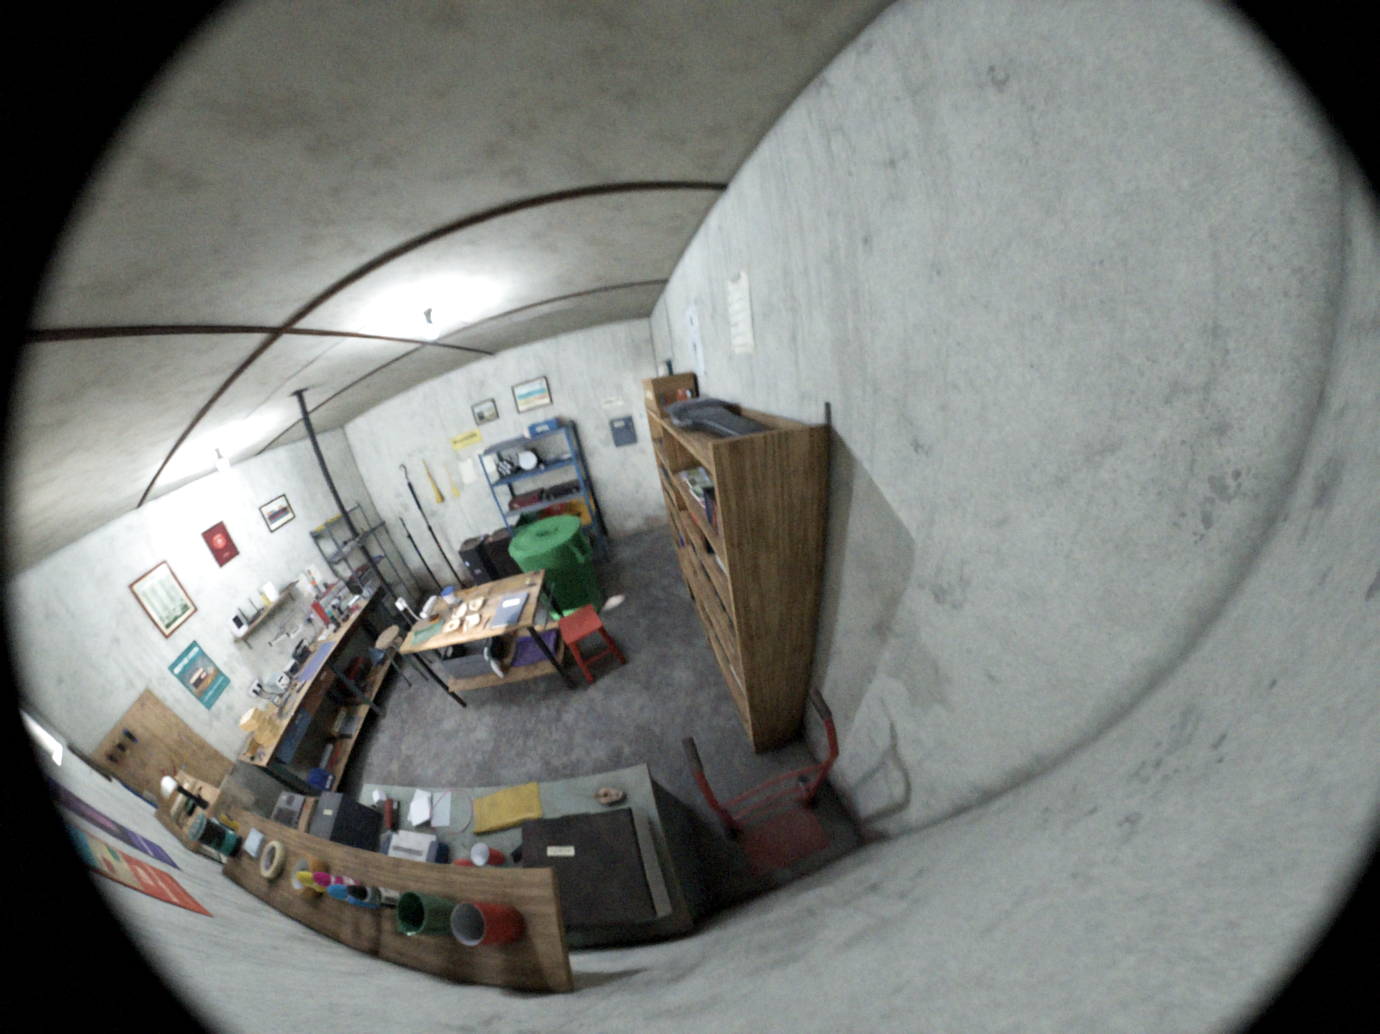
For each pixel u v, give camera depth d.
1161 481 0.115
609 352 2.871
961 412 0.357
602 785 0.801
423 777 1.076
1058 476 0.239
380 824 0.389
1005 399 0.283
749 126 0.367
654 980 0.130
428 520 2.800
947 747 0.473
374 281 0.433
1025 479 0.286
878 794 0.776
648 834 0.627
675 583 2.959
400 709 1.511
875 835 0.813
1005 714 0.337
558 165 0.392
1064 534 0.243
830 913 0.256
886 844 0.623
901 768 0.643
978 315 0.270
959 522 0.412
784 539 0.783
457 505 2.901
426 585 3.079
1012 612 0.332
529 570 2.183
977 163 0.142
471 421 2.606
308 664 0.899
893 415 0.491
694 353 1.592
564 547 2.230
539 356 2.617
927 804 0.526
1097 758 0.131
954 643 0.455
